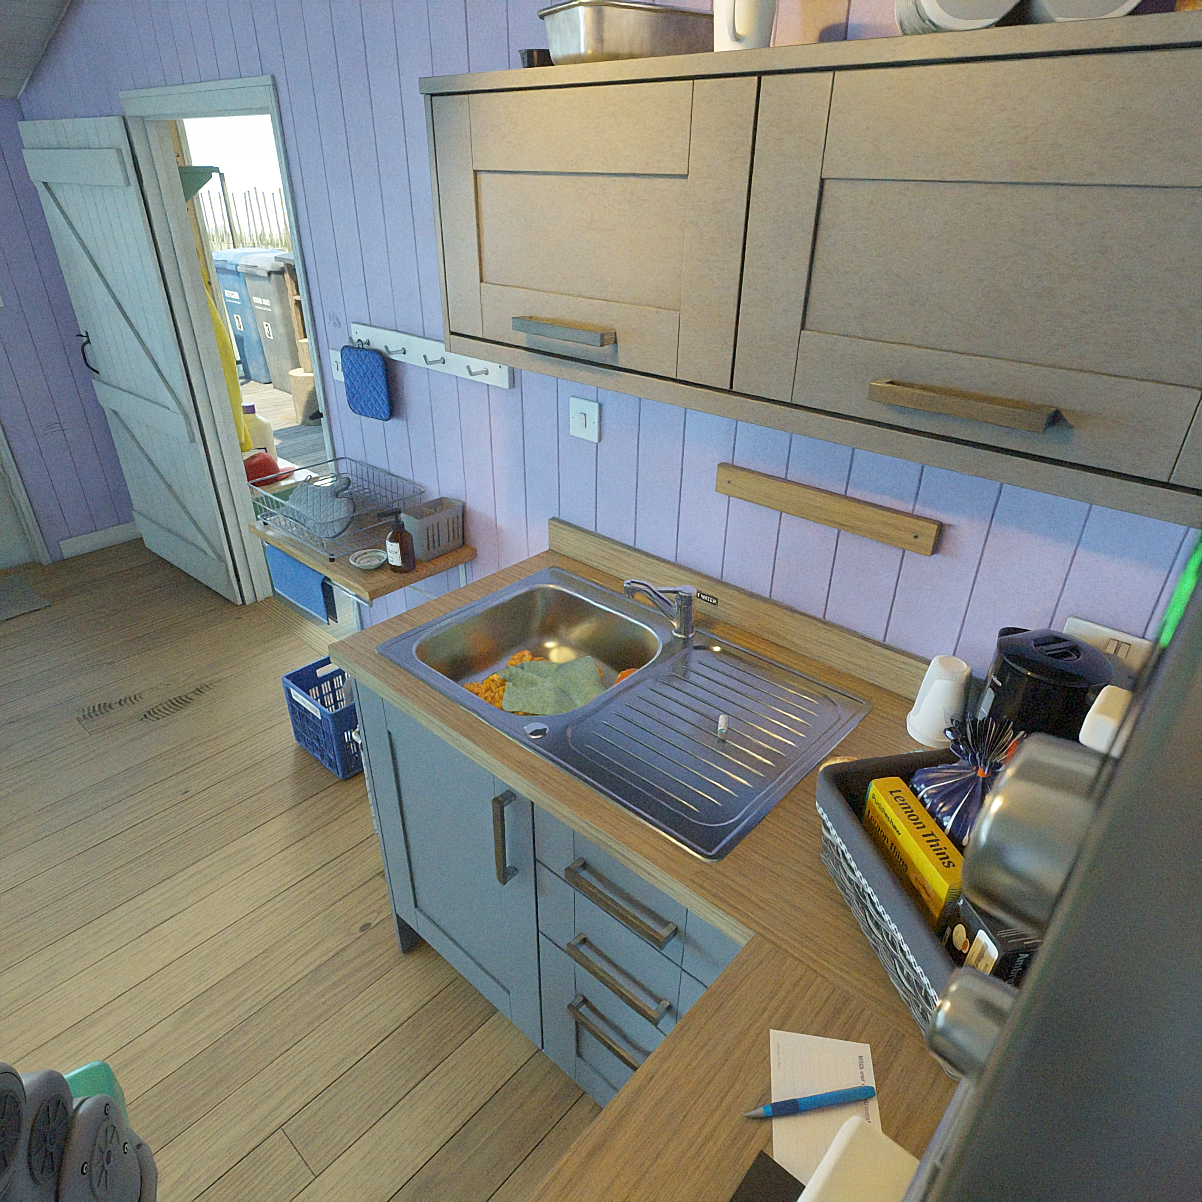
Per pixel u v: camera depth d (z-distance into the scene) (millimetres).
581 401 1667
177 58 2260
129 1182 717
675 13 1071
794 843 1088
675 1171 732
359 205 1945
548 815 1233
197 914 2048
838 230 892
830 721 1332
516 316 1276
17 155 3214
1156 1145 98
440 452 2094
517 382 1794
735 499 1502
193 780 2489
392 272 1954
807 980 905
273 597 3533
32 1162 603
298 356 6459
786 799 1164
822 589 1445
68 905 2067
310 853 2233
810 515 1382
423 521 2001
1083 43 683
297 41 1879
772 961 926
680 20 1087
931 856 855
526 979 1512
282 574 2233
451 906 1649
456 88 1179
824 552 1413
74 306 3378
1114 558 1103
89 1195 656
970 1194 123
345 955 1948
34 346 3472
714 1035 847
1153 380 747
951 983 175
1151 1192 101
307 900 2092
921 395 856
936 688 1234
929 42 758
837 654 1452
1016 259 786
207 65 2169
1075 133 714
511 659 1686
